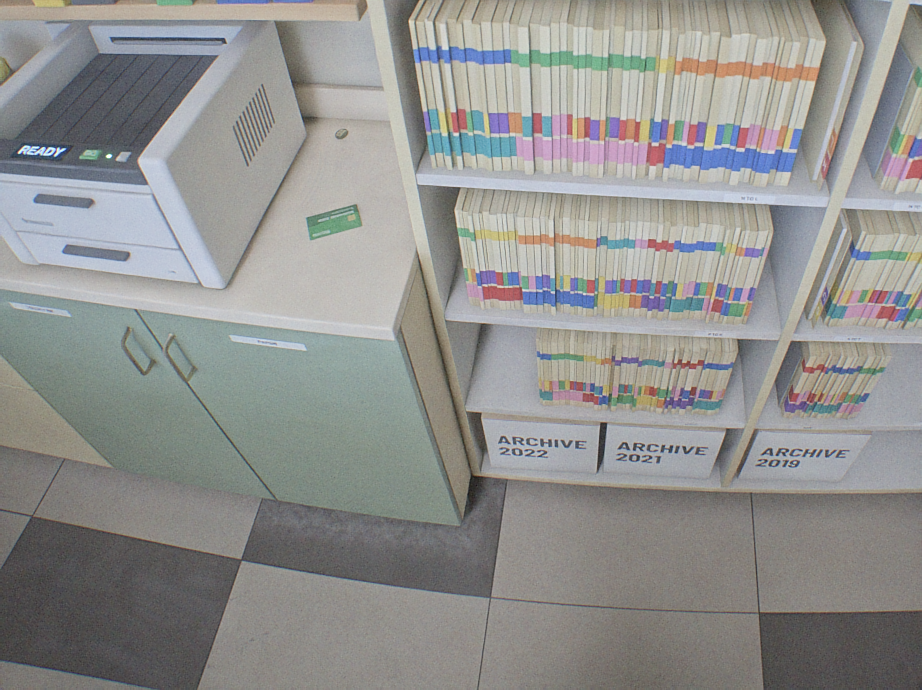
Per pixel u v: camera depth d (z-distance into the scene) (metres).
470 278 1.134
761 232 1.007
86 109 0.995
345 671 1.312
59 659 1.280
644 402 1.355
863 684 1.298
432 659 1.343
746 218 1.024
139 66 1.086
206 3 0.846
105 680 1.258
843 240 1.029
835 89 0.864
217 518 1.551
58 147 0.862
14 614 1.339
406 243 1.076
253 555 1.490
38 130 0.955
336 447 1.264
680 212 1.036
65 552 1.450
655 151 0.924
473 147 0.943
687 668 1.338
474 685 1.306
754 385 1.312
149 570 1.438
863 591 1.450
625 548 1.546
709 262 1.070
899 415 1.359
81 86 1.043
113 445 1.423
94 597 1.380
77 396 1.268
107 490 1.577
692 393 1.329
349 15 0.845
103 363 1.152
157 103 1.007
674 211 1.038
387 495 1.405
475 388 1.413
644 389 1.328
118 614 1.358
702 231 1.027
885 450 1.623
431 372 1.188
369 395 1.109
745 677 1.320
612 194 0.959
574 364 1.281
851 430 1.410
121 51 1.117
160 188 0.846
